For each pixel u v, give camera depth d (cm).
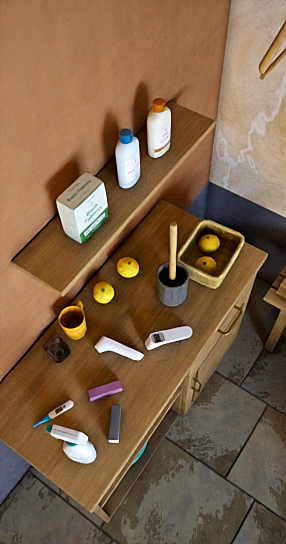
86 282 161.3
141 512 193.8
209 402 215.8
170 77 140.4
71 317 151.5
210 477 199.6
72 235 119.3
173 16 125.7
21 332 140.9
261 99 168.4
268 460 202.2
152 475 200.9
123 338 150.2
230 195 215.3
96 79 111.6
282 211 203.1
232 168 202.0
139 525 191.4
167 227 171.7
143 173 131.4
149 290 158.7
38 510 195.6
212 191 220.6
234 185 208.9
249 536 188.0
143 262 164.4
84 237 119.1
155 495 196.8
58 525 192.5
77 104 110.2
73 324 152.7
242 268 161.8
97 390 139.3
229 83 171.4
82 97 110.5
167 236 169.7
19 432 136.4
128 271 157.6
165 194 181.4
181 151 135.2
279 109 167.0
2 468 179.9
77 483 128.9
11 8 82.2
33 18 87.3
